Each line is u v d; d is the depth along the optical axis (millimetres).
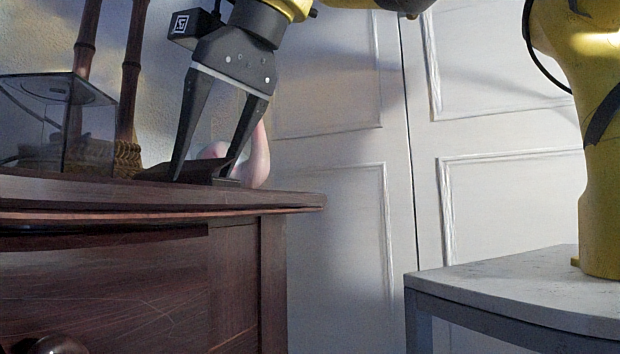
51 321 160
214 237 319
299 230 813
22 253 153
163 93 839
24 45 530
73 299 175
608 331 189
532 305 250
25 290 150
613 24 342
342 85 837
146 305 221
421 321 384
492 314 287
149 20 814
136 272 218
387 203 733
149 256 230
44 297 159
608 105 306
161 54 843
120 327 200
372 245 735
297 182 839
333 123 828
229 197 270
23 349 139
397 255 709
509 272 375
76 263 180
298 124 869
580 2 344
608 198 305
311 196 419
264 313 373
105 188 172
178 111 881
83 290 181
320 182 813
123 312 204
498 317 280
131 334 206
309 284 777
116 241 210
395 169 744
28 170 138
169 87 859
